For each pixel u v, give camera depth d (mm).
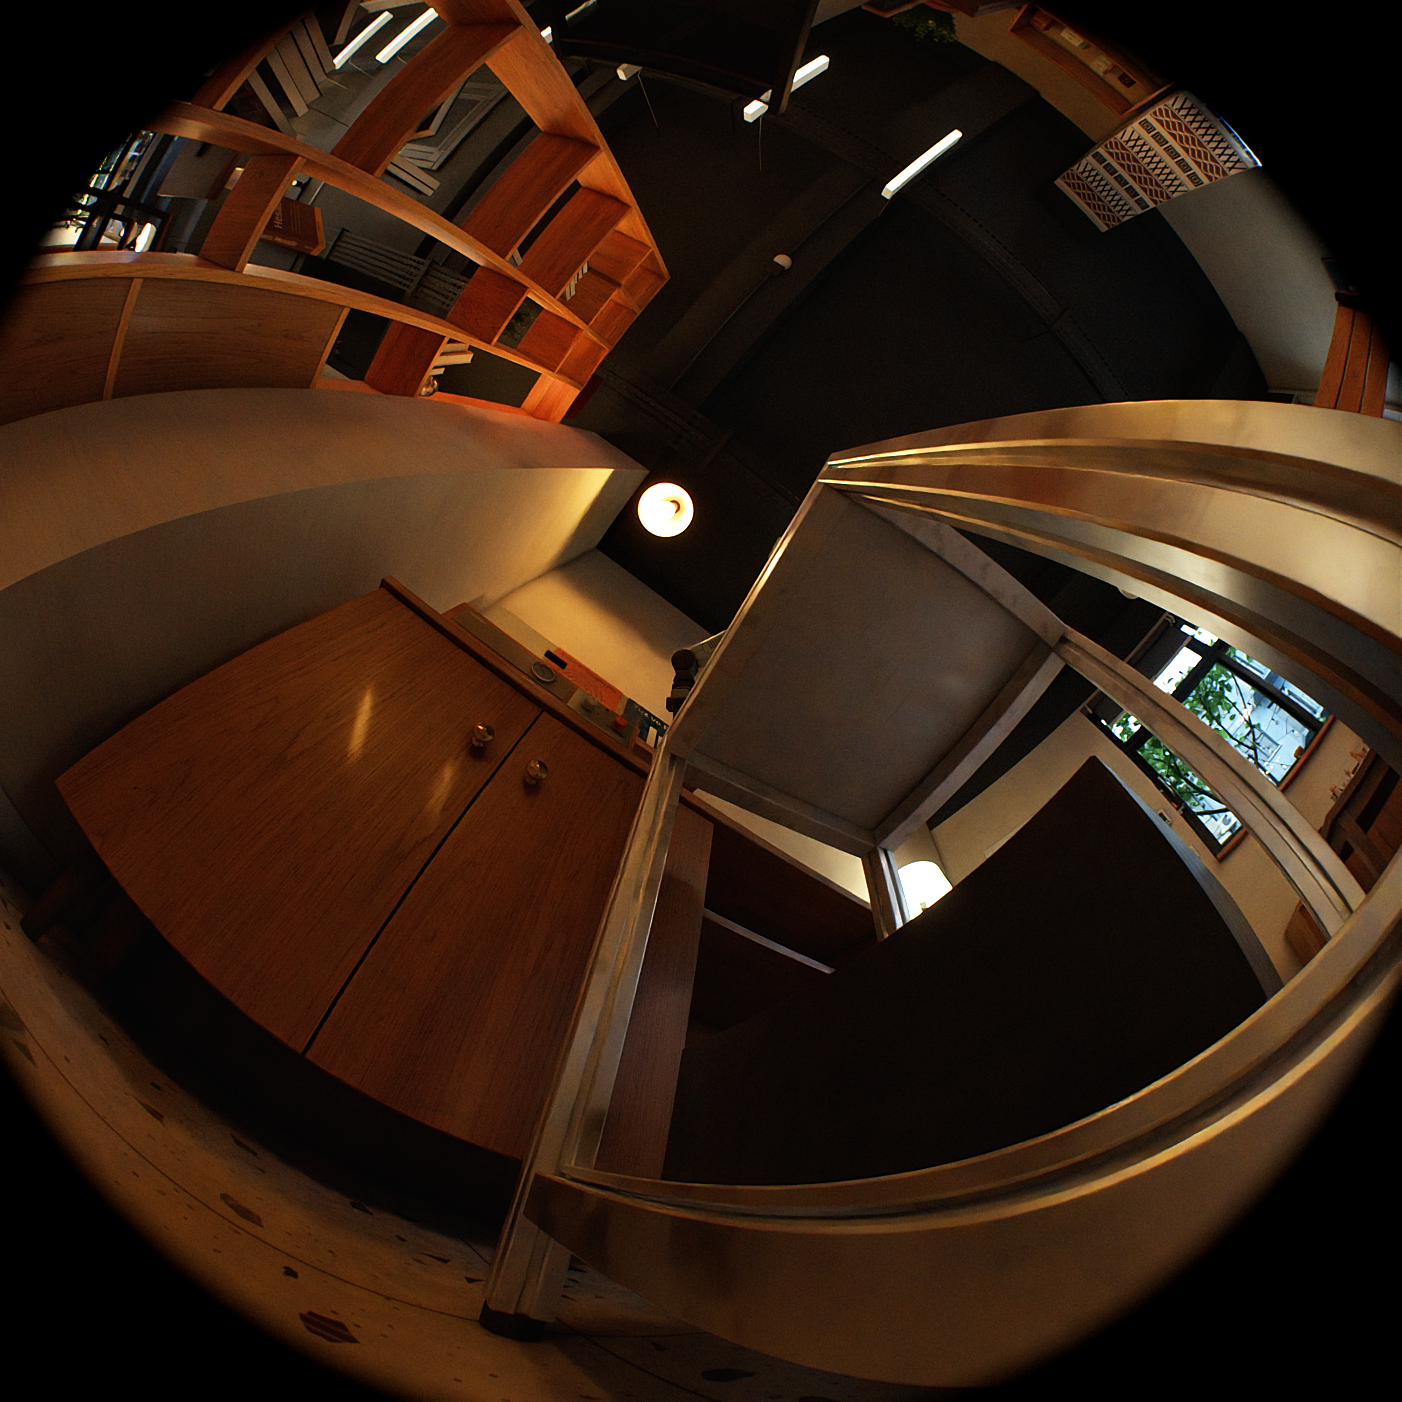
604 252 1301
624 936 361
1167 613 1939
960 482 141
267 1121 238
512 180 678
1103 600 2355
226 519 330
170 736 276
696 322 2051
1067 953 82
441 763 530
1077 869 94
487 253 750
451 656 678
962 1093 81
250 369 465
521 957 413
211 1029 287
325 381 813
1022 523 115
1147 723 291
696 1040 825
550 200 720
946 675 542
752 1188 74
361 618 593
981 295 1853
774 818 640
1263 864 770
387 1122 376
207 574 343
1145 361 1662
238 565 391
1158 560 58
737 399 2512
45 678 136
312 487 447
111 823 177
